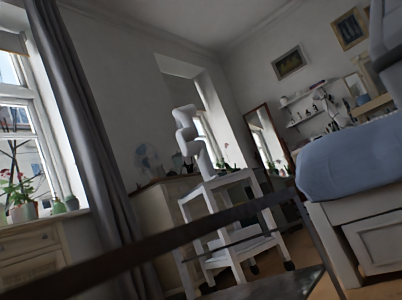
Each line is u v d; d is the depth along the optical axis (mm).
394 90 758
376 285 1354
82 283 432
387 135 1284
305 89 4532
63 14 3002
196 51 4720
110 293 2300
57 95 2474
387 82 767
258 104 4904
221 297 1308
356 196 1378
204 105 4823
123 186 2444
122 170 2743
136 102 3252
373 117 4119
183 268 1513
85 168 2350
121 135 2904
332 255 1435
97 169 2302
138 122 3149
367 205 1359
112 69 3187
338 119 3454
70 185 2692
